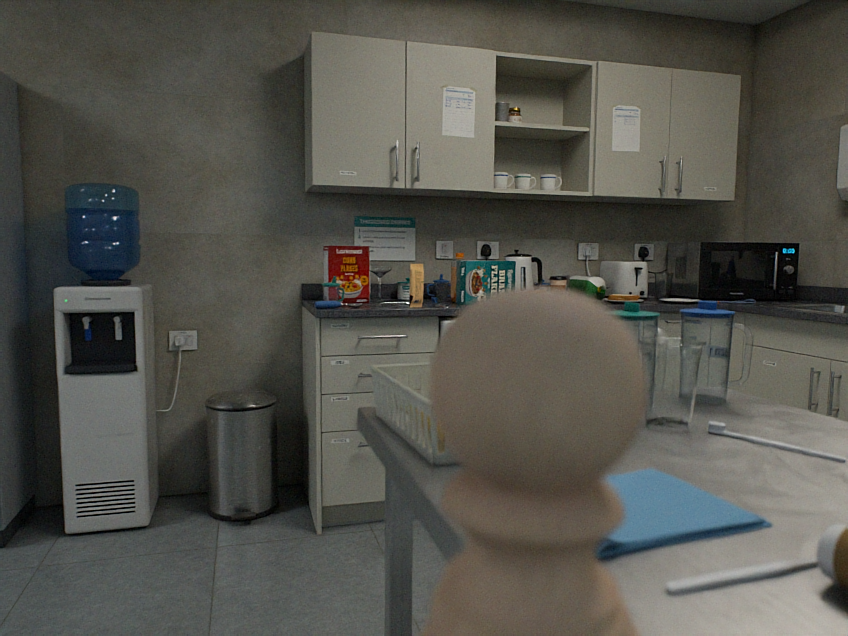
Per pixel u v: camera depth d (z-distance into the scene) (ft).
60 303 7.985
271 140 9.648
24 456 8.684
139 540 8.222
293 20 9.572
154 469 9.080
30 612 6.558
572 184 10.547
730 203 11.981
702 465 2.674
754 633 1.480
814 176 10.622
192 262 9.506
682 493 2.297
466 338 0.778
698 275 10.411
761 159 11.696
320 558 7.778
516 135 10.395
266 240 9.765
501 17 10.440
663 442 3.002
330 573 7.415
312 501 8.951
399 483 2.685
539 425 0.721
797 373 8.701
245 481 8.792
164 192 9.312
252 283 9.769
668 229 11.670
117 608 6.646
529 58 9.596
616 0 10.687
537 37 10.640
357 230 10.108
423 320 8.572
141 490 8.455
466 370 0.759
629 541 1.889
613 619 0.816
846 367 7.992
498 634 0.780
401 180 9.175
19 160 8.705
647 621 1.525
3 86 8.165
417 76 9.097
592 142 10.007
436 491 2.353
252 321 9.822
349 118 8.894
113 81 8.998
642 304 9.533
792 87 11.012
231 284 9.687
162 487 9.692
